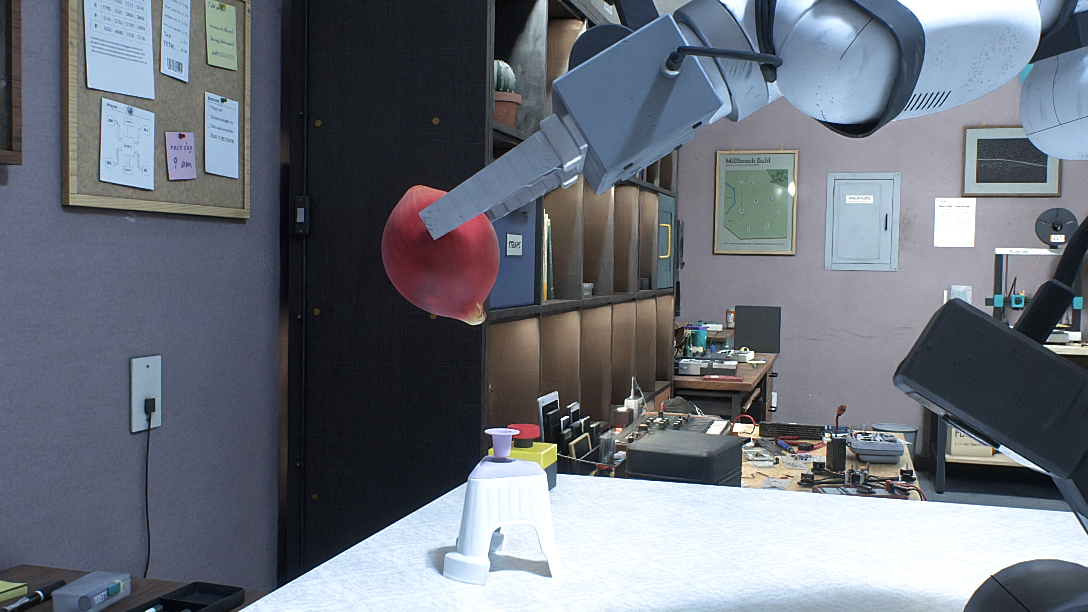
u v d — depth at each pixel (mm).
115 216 1590
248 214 1913
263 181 1986
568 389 2624
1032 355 234
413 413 1947
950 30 589
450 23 1900
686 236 6513
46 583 1327
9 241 1392
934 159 6110
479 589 908
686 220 6509
